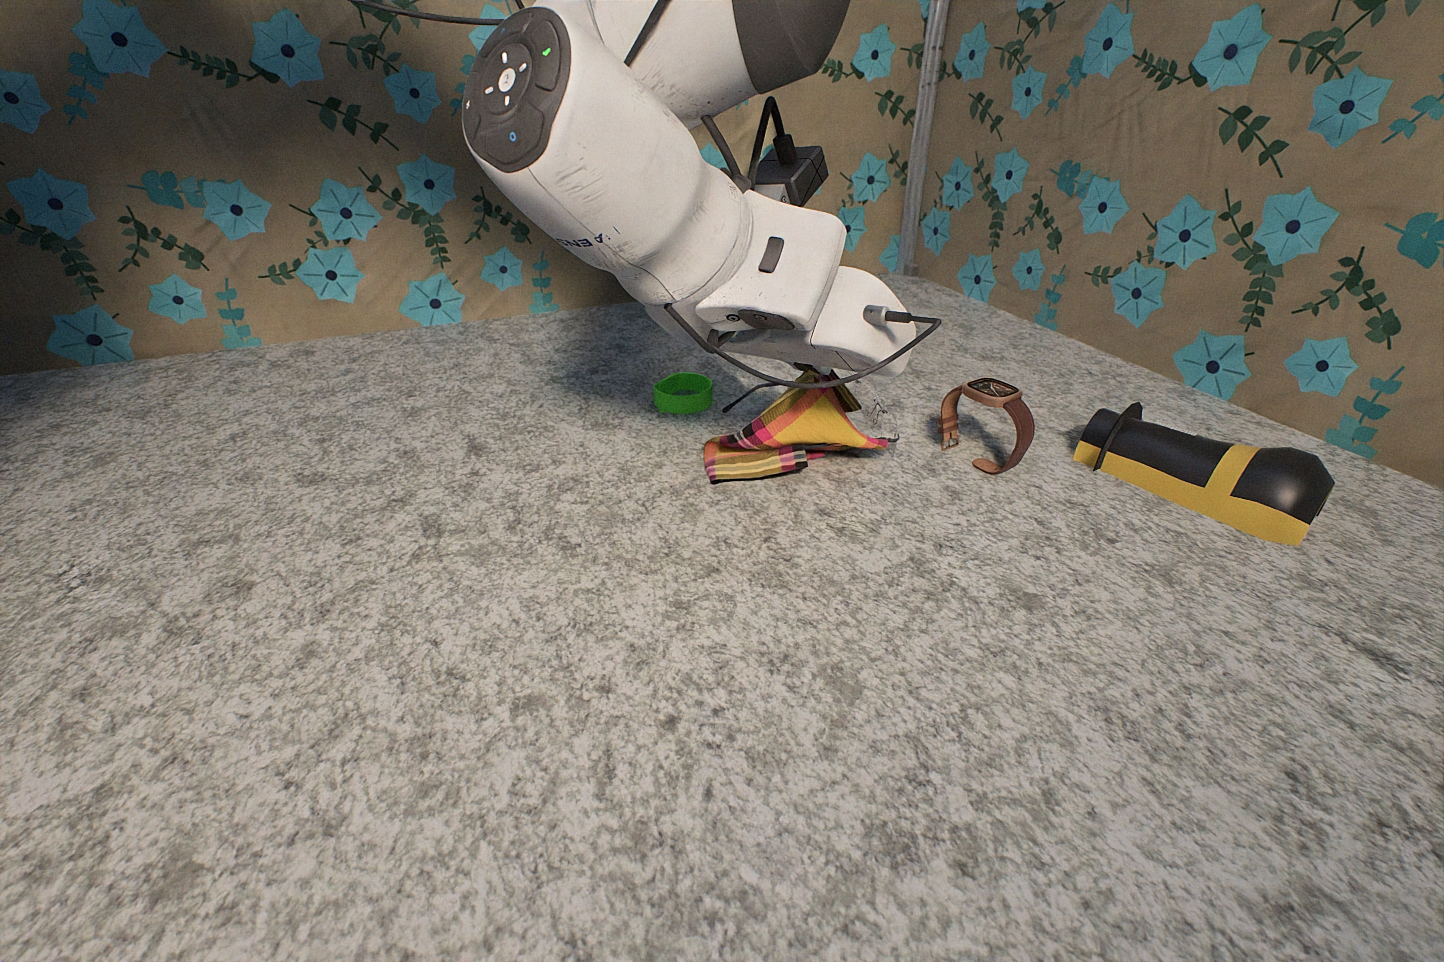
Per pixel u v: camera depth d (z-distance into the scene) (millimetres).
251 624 436
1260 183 658
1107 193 806
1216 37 669
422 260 889
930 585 470
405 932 282
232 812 327
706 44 335
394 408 708
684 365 810
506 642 423
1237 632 432
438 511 546
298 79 757
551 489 575
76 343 792
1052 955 275
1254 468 524
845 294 422
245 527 527
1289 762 351
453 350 851
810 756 354
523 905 291
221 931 282
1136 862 307
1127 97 762
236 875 302
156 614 444
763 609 449
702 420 686
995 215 971
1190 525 532
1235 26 652
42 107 692
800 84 967
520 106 296
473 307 940
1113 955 275
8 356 774
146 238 772
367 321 898
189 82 724
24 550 502
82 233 749
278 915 288
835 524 532
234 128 756
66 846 313
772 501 560
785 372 793
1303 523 502
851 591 464
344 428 669
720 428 671
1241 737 364
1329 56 591
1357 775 345
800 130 998
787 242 385
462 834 318
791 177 449
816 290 378
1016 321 951
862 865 306
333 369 798
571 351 849
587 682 396
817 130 1008
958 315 973
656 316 521
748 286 387
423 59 791
